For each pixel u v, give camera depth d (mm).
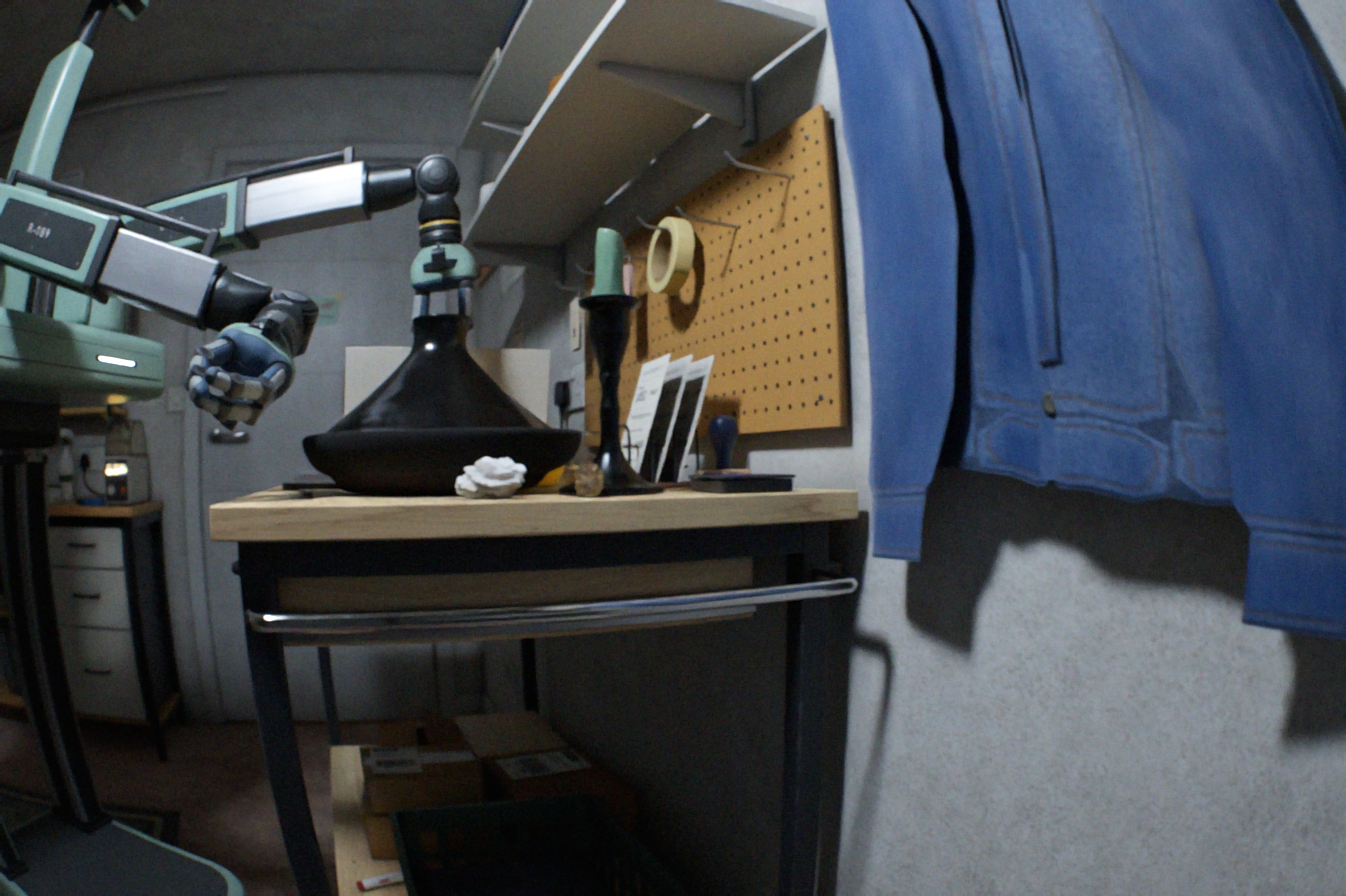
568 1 1129
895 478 609
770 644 910
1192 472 363
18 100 1570
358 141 2515
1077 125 406
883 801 702
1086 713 486
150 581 2068
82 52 694
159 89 2128
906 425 593
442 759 1201
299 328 715
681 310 1081
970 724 602
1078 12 380
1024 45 433
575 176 1245
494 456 689
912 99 538
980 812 578
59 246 582
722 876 1018
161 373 973
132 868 788
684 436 912
